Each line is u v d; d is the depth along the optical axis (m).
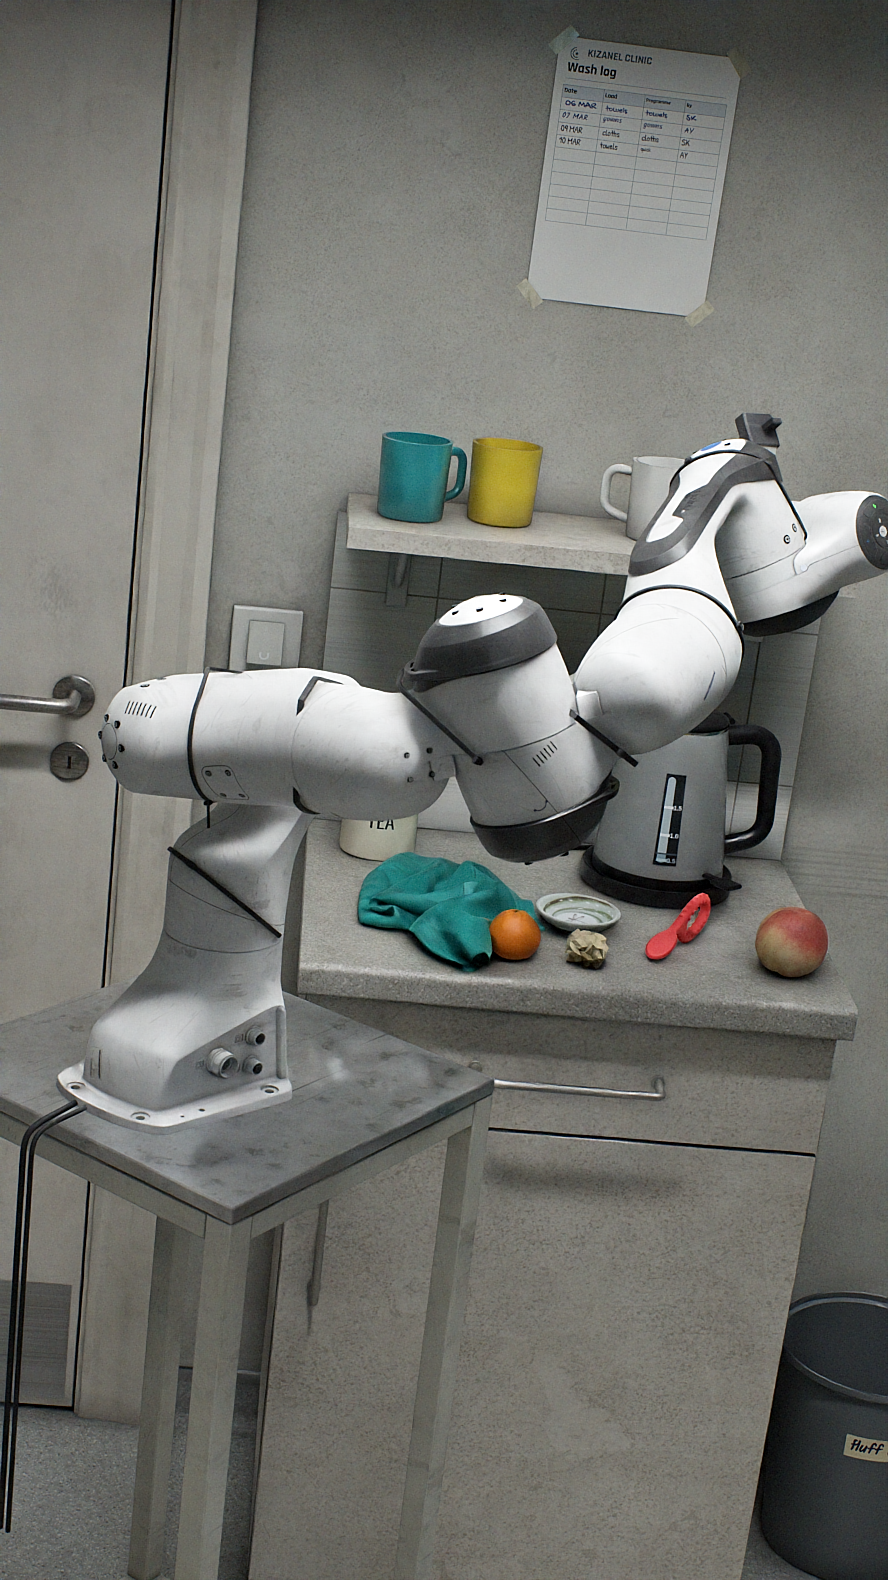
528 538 2.580
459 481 2.649
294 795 1.862
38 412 2.689
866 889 2.927
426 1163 2.503
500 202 2.641
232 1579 2.815
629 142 2.623
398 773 1.779
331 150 2.615
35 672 2.787
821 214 2.661
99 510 2.729
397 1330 2.567
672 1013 2.438
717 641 1.848
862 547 2.051
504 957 2.470
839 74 2.613
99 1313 3.055
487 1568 2.671
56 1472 2.982
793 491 2.761
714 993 2.449
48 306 2.652
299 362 2.688
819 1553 2.932
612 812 2.703
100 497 2.724
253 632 2.773
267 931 2.058
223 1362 1.937
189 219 2.619
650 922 2.633
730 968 2.523
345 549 2.749
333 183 2.626
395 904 2.536
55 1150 2.006
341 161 2.619
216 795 1.963
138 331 2.665
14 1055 2.114
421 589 2.768
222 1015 2.042
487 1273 2.549
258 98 2.594
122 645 2.781
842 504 2.070
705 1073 2.484
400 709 1.793
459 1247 2.215
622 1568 2.679
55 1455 3.016
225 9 2.547
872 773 2.878
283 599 2.776
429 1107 2.106
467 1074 2.183
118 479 2.718
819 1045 2.479
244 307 2.666
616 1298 2.566
